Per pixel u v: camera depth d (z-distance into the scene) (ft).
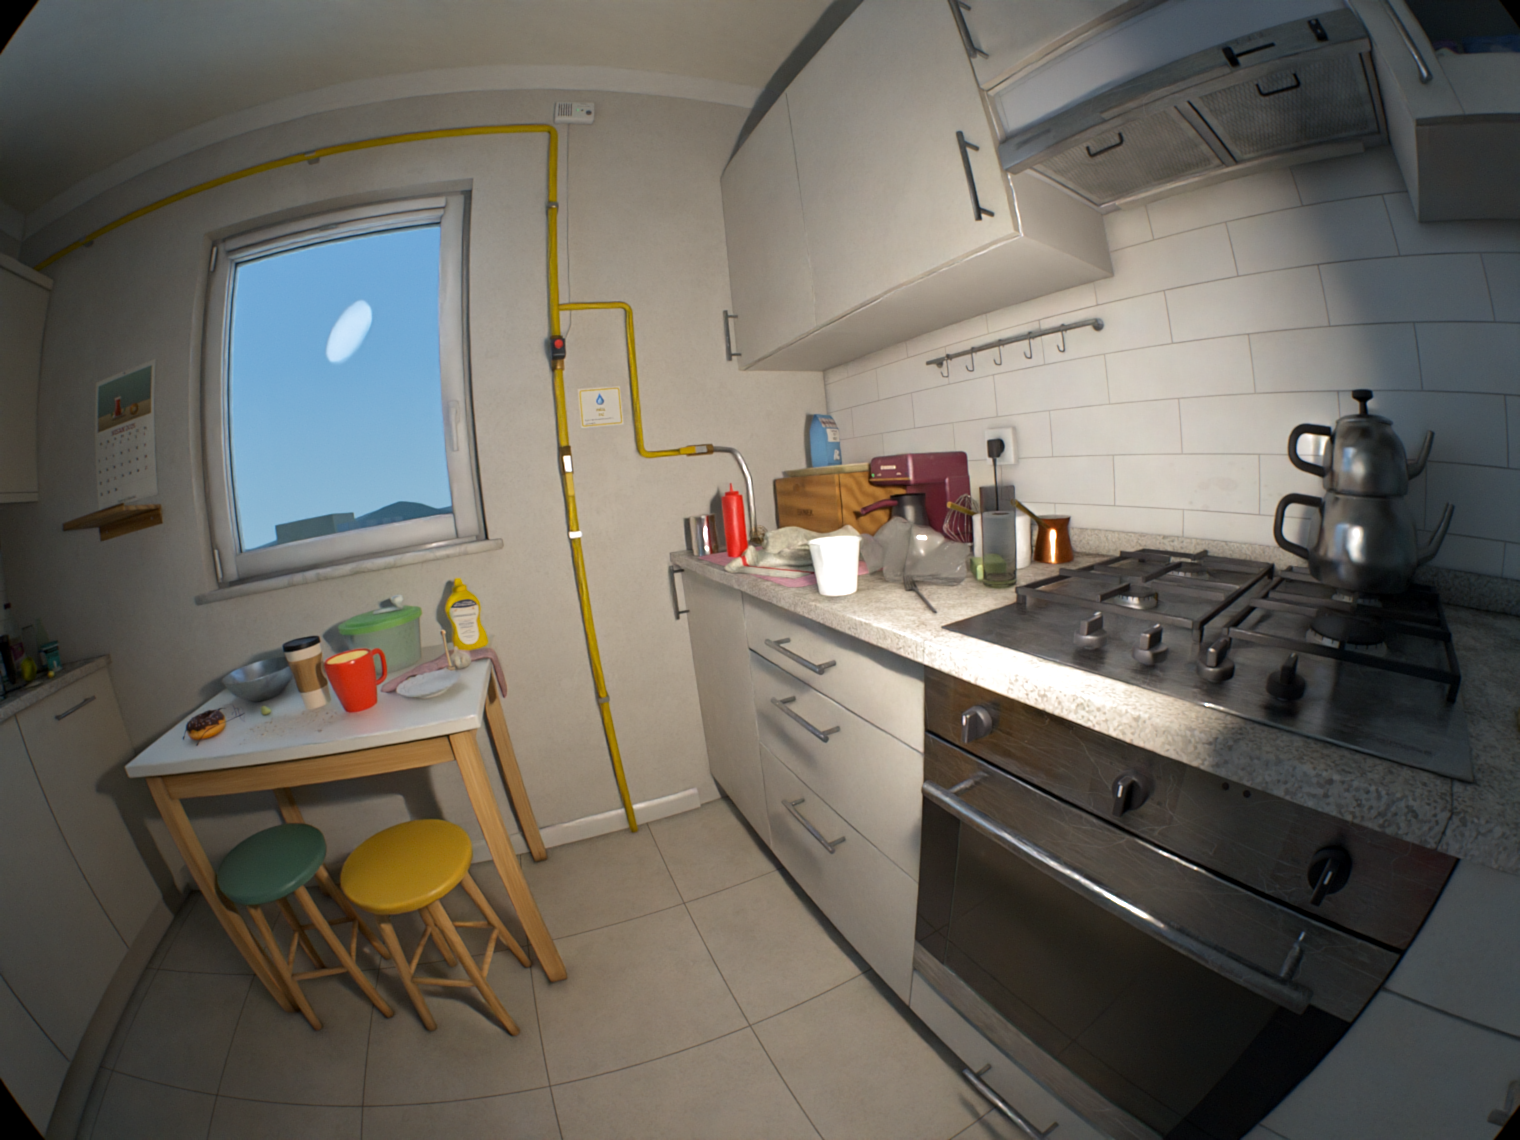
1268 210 1.523
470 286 4.051
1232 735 0.913
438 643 4.338
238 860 2.170
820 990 3.073
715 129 4.805
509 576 4.587
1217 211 1.794
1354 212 1.086
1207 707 1.063
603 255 4.556
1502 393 0.635
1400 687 0.760
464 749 2.786
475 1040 2.454
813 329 3.943
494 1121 1.821
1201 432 2.300
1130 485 2.808
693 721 5.572
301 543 3.752
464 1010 2.710
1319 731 0.774
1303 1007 0.504
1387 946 0.429
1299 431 1.459
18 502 1.489
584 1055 2.490
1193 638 1.440
